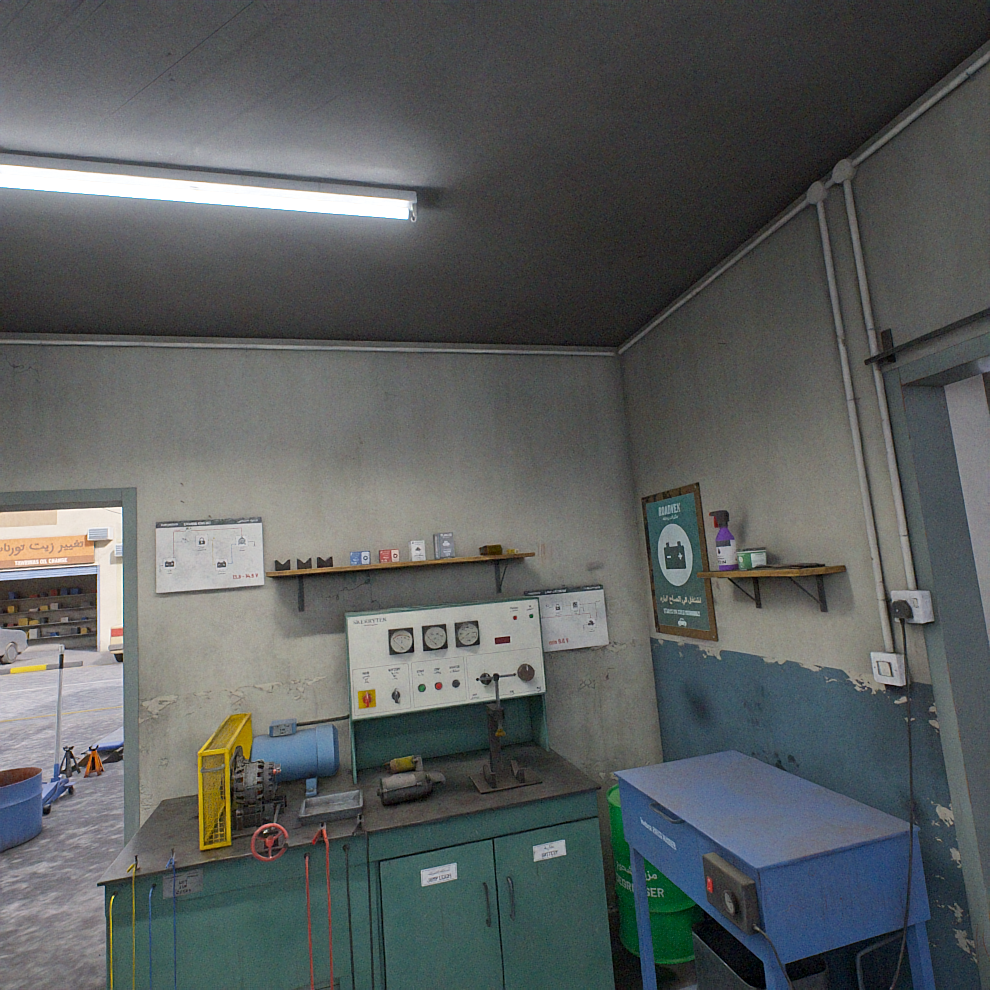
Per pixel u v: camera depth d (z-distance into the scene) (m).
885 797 1.780
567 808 2.151
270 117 1.473
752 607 2.306
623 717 2.974
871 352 1.731
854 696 1.870
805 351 1.996
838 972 1.982
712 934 1.964
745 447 2.303
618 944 2.601
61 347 2.543
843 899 1.502
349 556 2.735
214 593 2.568
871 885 1.529
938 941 1.640
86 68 1.297
